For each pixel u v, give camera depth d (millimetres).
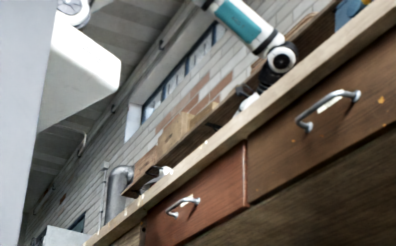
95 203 4621
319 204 1084
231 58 2838
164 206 1546
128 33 4042
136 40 4102
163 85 4035
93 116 5143
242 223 1223
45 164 6199
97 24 4001
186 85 3317
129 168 3799
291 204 1101
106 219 3649
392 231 1151
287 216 1156
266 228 1229
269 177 1086
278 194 1075
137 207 1662
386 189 991
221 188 1259
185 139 2700
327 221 1151
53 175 6436
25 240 7426
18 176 834
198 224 1327
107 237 1921
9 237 799
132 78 4417
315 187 1022
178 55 3781
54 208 6113
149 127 3773
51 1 969
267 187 1085
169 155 2867
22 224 7568
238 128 1186
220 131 1261
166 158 2901
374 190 1001
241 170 1193
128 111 4334
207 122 2532
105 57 1085
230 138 1221
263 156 1123
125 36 4079
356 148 894
